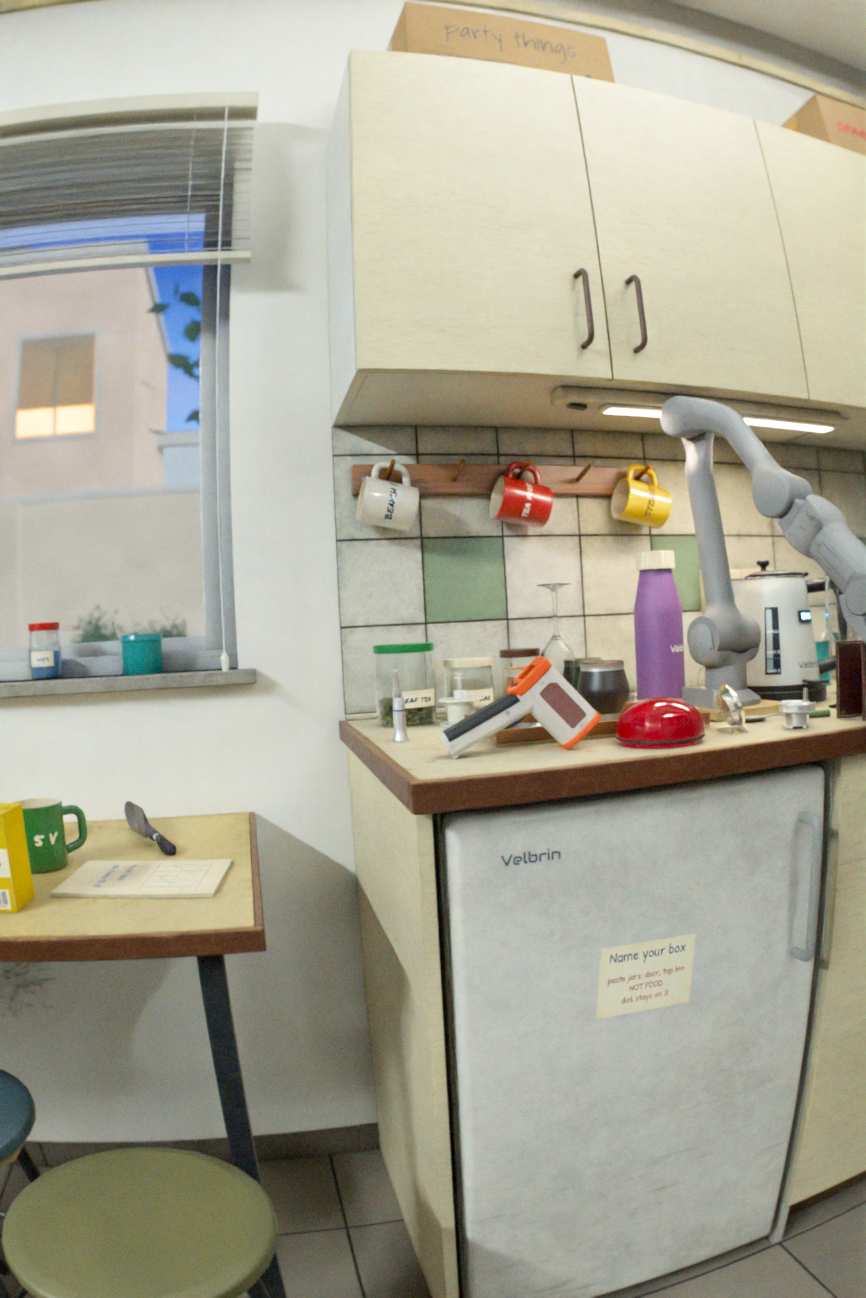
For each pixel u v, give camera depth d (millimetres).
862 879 969
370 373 1100
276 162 1356
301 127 1364
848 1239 952
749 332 1221
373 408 1288
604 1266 906
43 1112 1277
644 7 1543
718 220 1209
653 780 861
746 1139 951
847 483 1645
